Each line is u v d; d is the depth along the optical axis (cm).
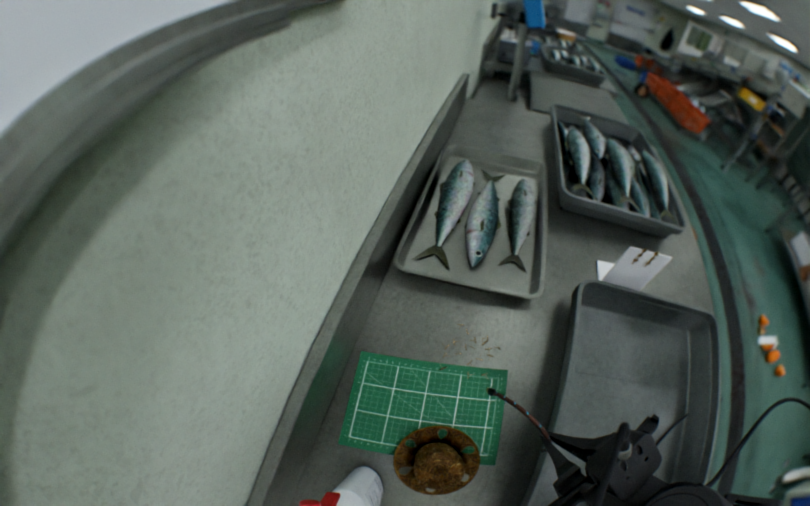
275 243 23.0
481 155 71.2
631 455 11.9
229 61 11.8
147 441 10.7
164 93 9.1
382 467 34.4
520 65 100.4
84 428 6.5
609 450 13.3
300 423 30.1
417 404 40.1
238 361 20.8
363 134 32.8
